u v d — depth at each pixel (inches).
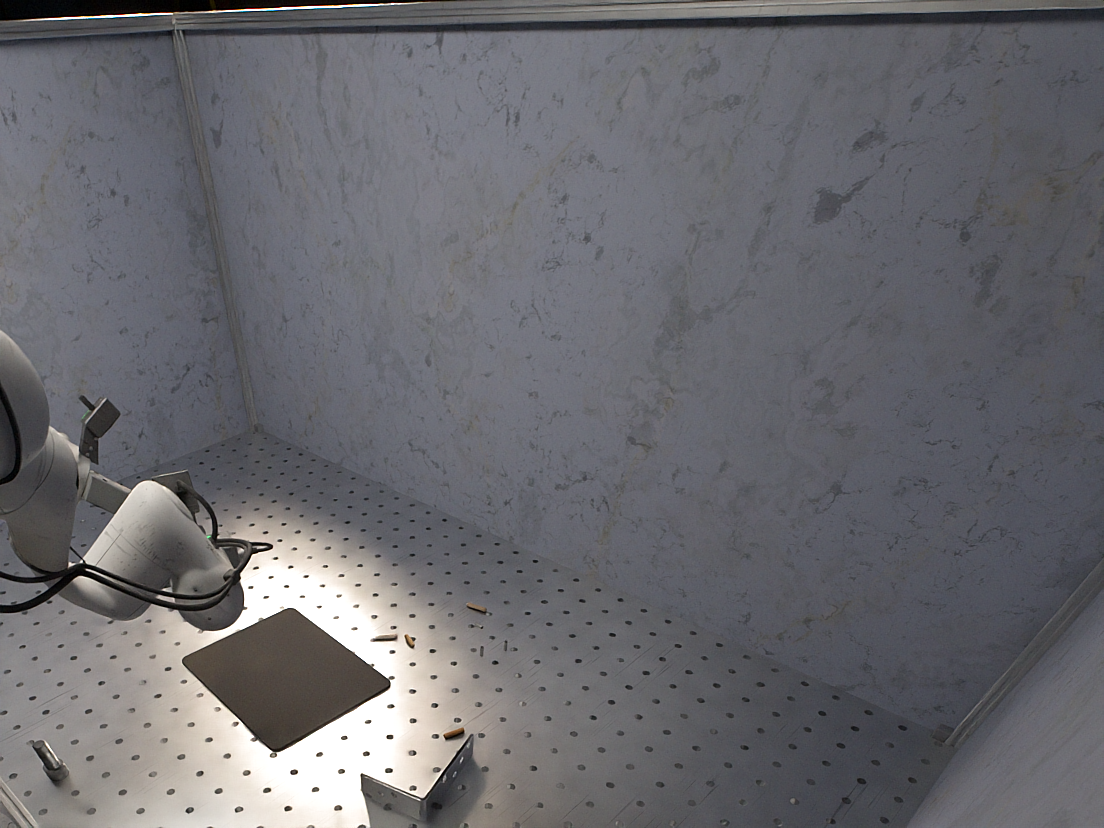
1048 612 32.47
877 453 33.71
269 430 69.27
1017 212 26.20
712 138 31.39
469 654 45.19
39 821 36.78
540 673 43.71
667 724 40.33
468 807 36.60
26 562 22.87
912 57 25.88
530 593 49.62
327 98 43.95
